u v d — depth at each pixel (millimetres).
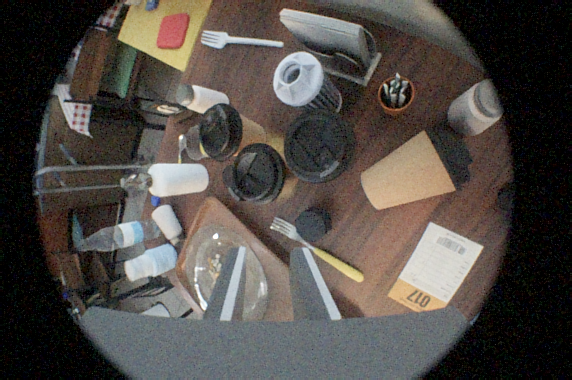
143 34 713
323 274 382
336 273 370
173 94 1702
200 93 392
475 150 255
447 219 280
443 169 212
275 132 409
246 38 425
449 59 258
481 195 255
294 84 235
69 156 1096
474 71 242
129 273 508
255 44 411
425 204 294
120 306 2724
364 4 346
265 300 449
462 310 269
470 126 220
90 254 2177
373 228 334
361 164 336
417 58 281
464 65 249
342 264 354
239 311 79
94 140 1589
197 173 479
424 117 285
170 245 602
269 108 411
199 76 501
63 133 1355
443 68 265
